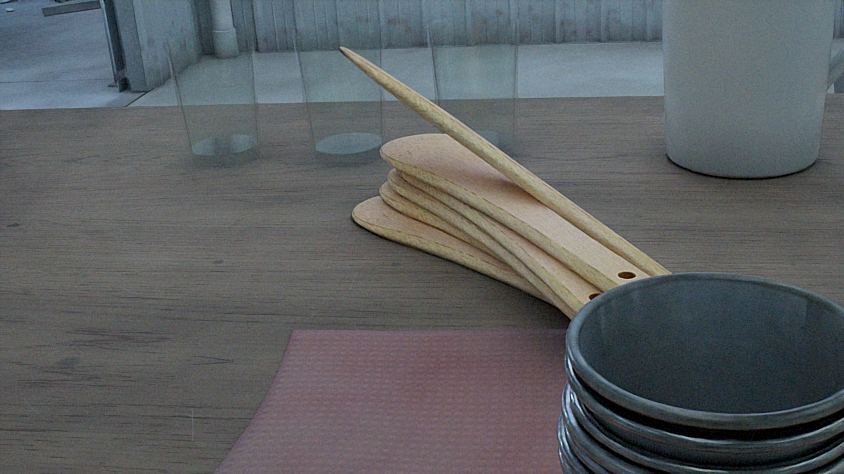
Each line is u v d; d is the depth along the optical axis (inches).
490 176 25.62
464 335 22.14
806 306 12.02
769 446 9.85
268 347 22.37
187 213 30.15
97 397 20.90
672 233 26.45
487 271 24.64
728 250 25.28
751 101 28.45
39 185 33.43
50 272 26.88
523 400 19.67
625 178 30.32
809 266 24.16
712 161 29.62
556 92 148.28
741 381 12.78
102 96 164.67
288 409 19.91
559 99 38.36
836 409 9.95
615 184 29.93
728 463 10.19
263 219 29.29
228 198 31.06
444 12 178.26
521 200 24.00
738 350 12.71
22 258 27.88
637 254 22.32
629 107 36.84
